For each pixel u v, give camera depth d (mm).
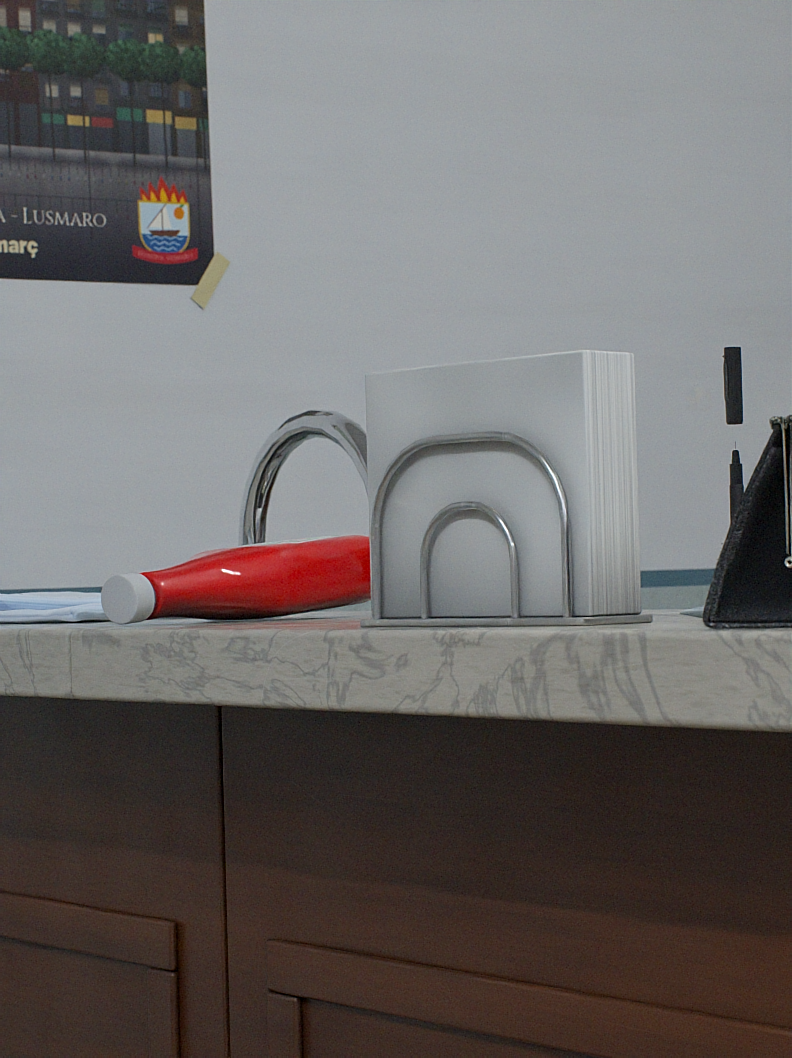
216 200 2659
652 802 1217
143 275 2602
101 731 1625
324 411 2047
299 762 1450
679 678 1056
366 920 1401
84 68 2568
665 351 3033
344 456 2748
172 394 2620
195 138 2644
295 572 1539
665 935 1211
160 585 1482
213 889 1523
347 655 1242
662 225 3036
